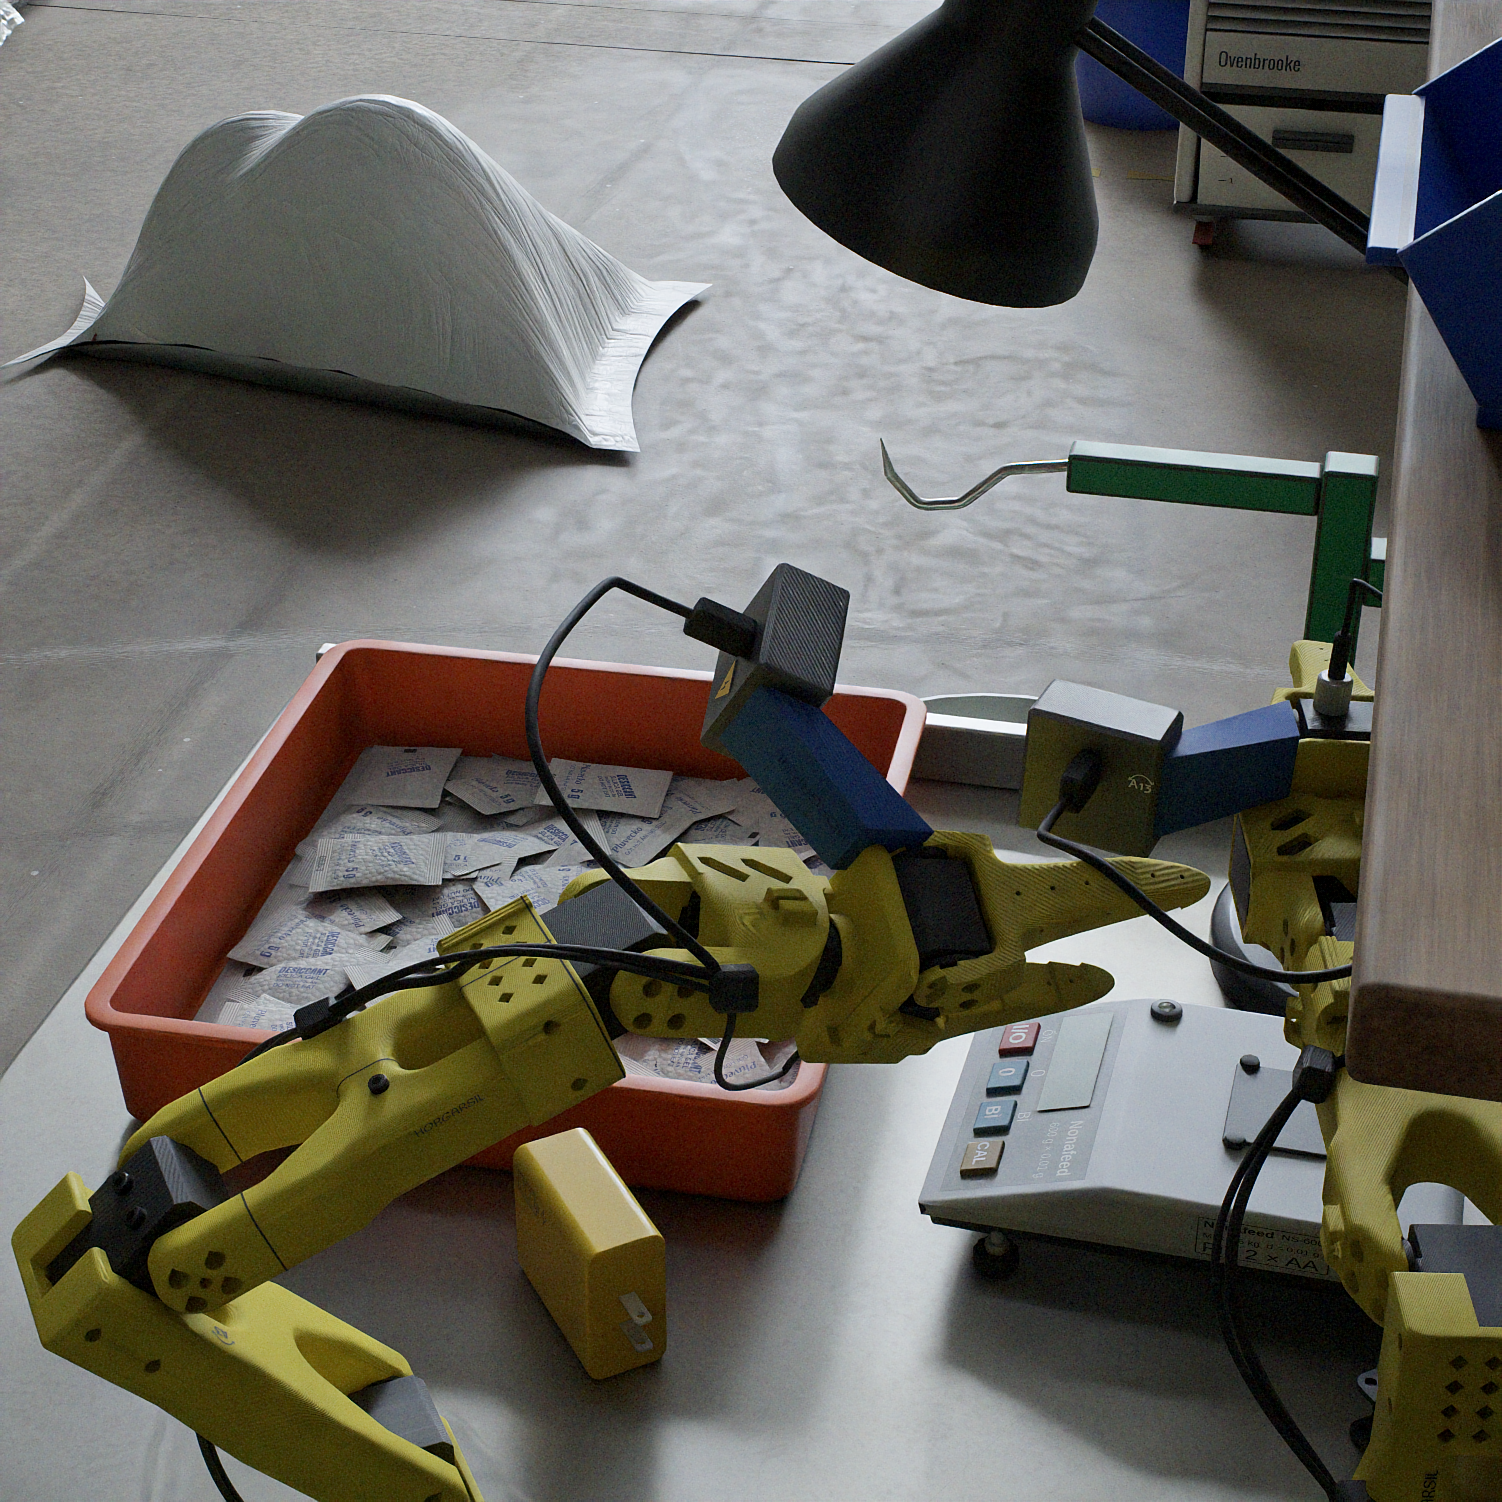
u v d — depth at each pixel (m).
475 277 3.682
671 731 1.353
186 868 1.193
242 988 1.198
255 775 1.260
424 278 3.685
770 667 0.757
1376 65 4.077
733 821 1.309
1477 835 0.433
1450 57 0.789
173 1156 0.718
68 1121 1.139
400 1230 1.080
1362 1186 0.697
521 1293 1.049
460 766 1.367
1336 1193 0.704
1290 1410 0.997
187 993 1.190
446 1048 0.741
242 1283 0.701
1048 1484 0.965
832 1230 1.081
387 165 3.667
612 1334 1.000
